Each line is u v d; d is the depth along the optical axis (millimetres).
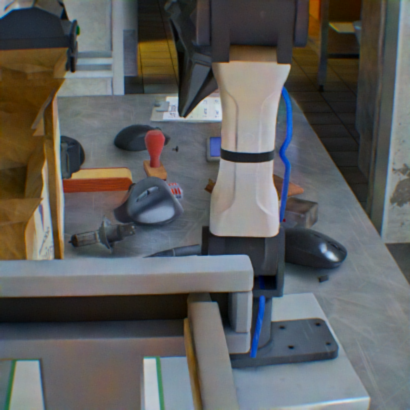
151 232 1221
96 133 1602
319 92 5072
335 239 1208
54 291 552
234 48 747
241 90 748
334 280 1099
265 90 747
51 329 577
